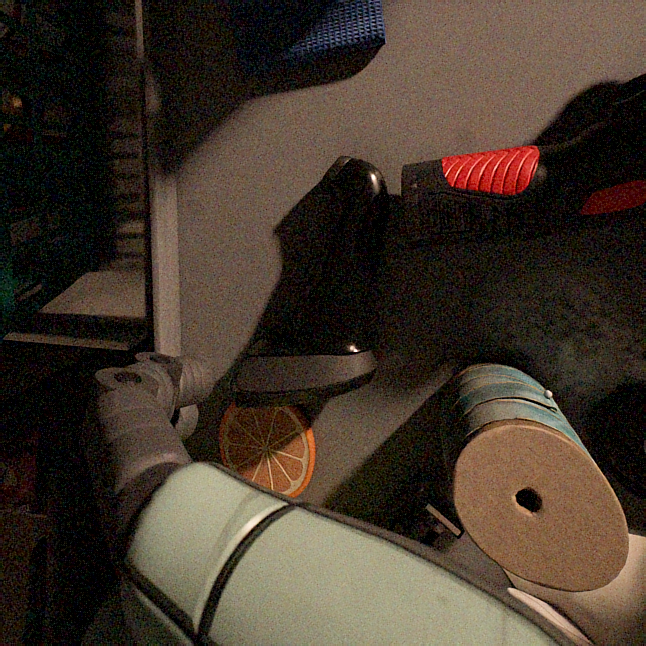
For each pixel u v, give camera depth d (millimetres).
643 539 317
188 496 64
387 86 335
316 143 352
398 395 351
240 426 379
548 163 267
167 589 58
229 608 54
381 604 50
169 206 385
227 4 362
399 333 347
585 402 318
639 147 252
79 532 90
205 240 383
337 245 322
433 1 323
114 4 652
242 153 368
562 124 308
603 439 308
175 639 56
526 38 310
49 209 571
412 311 343
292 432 368
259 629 52
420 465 350
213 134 373
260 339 377
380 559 54
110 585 79
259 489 66
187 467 69
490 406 271
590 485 242
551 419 258
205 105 373
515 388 283
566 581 249
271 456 374
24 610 1585
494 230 282
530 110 313
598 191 263
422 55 327
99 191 682
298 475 369
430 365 343
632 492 307
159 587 59
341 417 364
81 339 651
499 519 254
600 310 311
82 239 649
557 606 329
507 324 327
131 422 86
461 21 319
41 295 555
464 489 258
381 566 53
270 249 368
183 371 128
